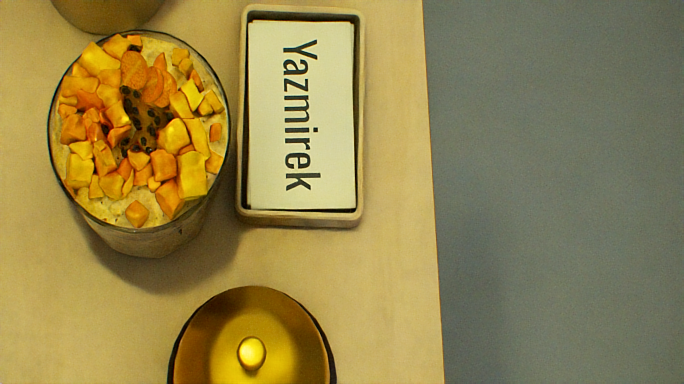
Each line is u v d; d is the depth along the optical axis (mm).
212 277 909
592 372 1871
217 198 920
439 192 1914
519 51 1960
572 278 1896
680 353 1880
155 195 830
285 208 907
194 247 913
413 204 924
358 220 911
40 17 942
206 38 943
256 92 923
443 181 1918
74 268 908
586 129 1940
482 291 1888
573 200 1918
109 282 906
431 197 925
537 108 1944
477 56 1956
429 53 1955
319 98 923
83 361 895
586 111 1945
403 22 950
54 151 839
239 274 910
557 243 1905
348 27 934
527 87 1950
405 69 943
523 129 1937
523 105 1944
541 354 1873
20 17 941
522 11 1972
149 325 902
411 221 921
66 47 938
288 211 904
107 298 904
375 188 925
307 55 929
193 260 911
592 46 1965
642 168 1931
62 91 837
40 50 937
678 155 1937
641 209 1919
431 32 1961
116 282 907
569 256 1902
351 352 902
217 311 864
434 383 900
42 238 911
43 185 918
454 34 1962
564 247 1904
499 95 1946
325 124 920
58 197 917
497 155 1928
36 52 937
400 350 904
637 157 1934
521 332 1879
